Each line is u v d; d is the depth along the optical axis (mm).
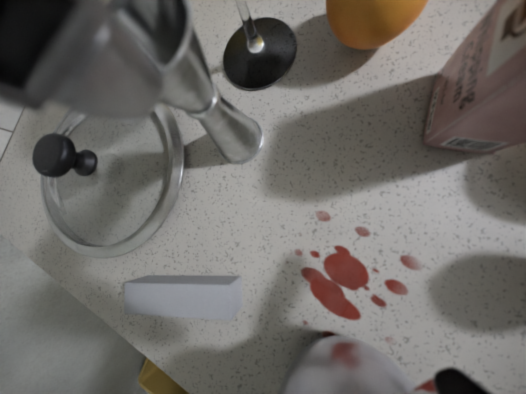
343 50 172
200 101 106
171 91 86
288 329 162
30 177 248
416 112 155
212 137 149
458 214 142
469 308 136
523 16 81
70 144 166
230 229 181
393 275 148
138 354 825
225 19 203
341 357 112
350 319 151
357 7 122
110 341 631
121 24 89
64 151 162
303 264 164
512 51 83
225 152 169
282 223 171
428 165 149
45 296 395
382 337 146
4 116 251
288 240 168
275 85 184
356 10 124
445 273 141
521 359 127
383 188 155
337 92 170
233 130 145
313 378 105
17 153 258
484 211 139
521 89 82
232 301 152
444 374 85
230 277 170
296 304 162
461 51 123
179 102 97
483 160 142
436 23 157
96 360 611
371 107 163
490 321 133
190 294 157
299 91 178
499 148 130
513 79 81
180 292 159
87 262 215
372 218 155
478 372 132
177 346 182
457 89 117
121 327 198
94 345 575
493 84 90
